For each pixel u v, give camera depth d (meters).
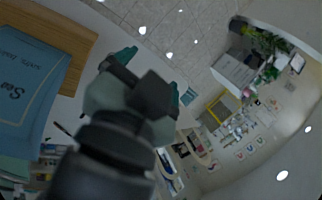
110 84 0.070
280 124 1.966
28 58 0.056
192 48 1.259
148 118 0.078
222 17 1.047
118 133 0.054
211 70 1.846
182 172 3.273
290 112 1.794
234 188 1.978
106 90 0.065
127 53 0.123
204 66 1.662
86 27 0.165
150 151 0.057
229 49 1.602
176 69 1.419
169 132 0.089
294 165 0.829
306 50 0.418
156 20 0.820
